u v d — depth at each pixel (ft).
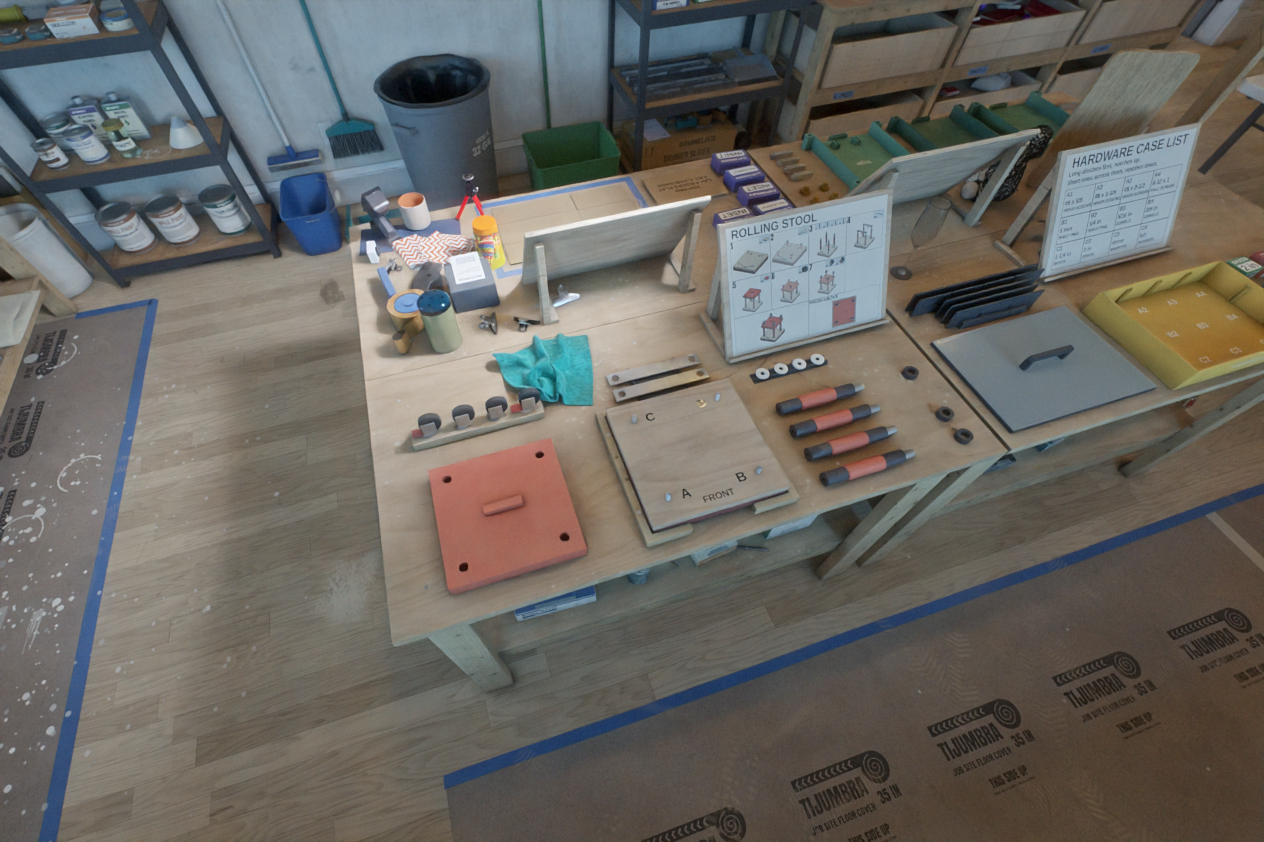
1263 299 4.513
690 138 10.065
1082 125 5.190
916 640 5.903
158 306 8.984
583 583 3.416
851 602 6.140
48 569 6.472
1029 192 5.673
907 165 4.556
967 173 5.207
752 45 10.477
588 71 9.955
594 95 10.325
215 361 8.289
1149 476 6.990
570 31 9.357
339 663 5.843
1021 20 9.773
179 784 5.246
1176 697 5.562
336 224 9.681
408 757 5.349
